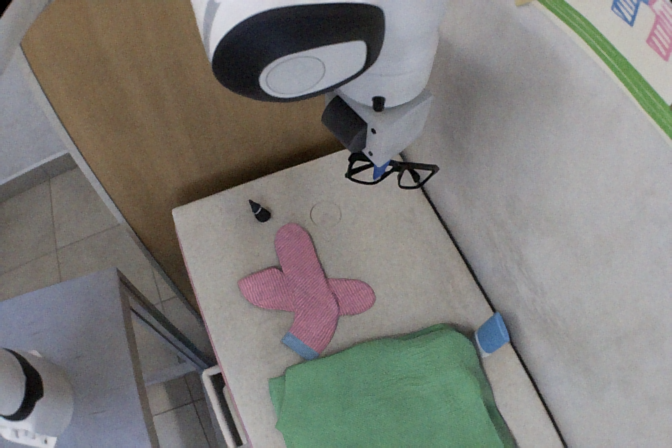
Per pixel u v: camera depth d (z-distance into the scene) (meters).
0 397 0.481
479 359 0.719
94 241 1.769
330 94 0.447
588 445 0.606
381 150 0.442
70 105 0.582
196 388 1.531
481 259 0.769
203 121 0.740
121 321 0.748
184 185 0.860
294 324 0.732
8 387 0.503
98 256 1.740
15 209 1.823
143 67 0.594
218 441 1.328
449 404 0.657
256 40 0.248
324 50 0.264
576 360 0.590
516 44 0.488
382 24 0.272
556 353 0.635
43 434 0.598
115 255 1.746
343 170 0.874
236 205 0.831
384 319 0.746
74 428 0.655
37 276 1.683
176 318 1.643
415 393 0.666
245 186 0.850
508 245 0.672
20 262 1.706
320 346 0.717
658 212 0.379
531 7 0.437
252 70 0.263
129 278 1.705
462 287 0.775
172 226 0.956
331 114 0.436
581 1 0.365
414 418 0.656
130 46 0.553
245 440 0.889
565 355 0.613
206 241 0.797
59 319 0.741
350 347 0.682
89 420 0.664
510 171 0.601
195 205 0.828
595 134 0.428
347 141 0.437
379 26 0.270
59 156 1.846
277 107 0.789
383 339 0.697
